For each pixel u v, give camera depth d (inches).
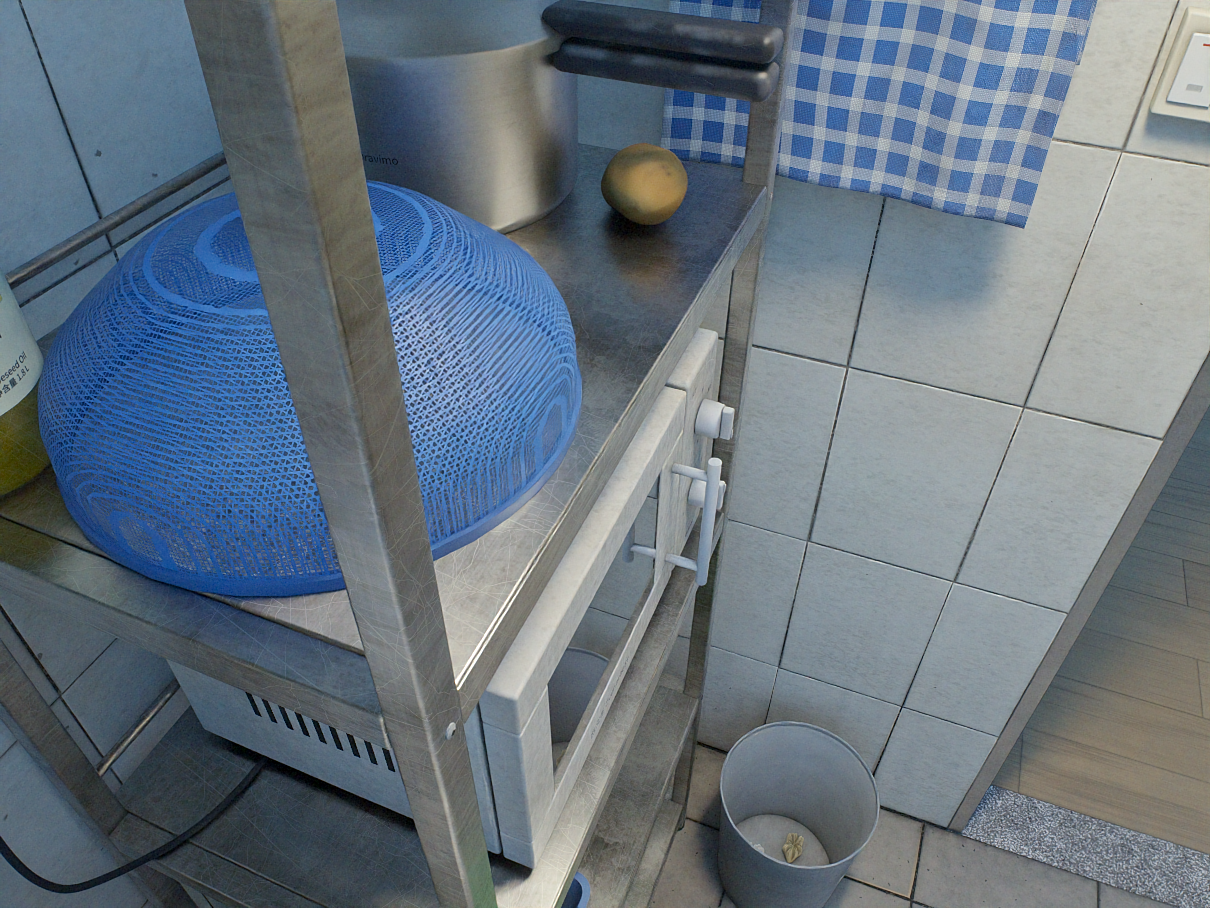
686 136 34.67
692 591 37.78
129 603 16.68
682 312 24.31
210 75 7.93
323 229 8.72
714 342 33.28
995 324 37.80
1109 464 39.79
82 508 18.05
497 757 23.93
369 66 23.08
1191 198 31.87
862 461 44.96
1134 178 32.22
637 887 55.02
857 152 32.75
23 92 21.97
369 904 27.66
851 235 37.80
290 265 9.05
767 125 29.11
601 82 37.76
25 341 18.24
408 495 11.80
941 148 31.17
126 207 24.28
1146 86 30.30
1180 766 65.36
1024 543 44.29
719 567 43.81
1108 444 39.21
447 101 24.02
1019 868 59.74
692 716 49.97
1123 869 59.60
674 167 26.59
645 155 26.92
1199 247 32.78
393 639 13.07
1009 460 41.66
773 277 40.45
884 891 58.71
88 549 17.70
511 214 26.89
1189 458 91.67
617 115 38.42
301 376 10.09
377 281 9.84
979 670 50.98
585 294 24.97
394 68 23.04
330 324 9.38
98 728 30.07
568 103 26.89
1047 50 28.60
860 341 40.79
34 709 25.06
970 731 54.54
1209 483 88.80
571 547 25.38
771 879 51.85
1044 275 35.71
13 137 22.05
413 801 16.70
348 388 9.94
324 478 11.17
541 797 26.37
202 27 7.63
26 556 17.53
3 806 26.98
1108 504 41.08
